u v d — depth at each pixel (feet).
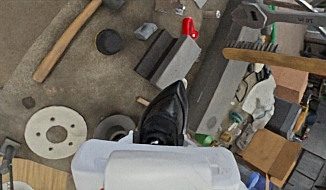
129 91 1.911
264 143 4.324
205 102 2.207
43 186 1.852
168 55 1.724
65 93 1.501
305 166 18.664
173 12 1.924
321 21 0.631
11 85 1.189
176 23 1.996
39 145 1.447
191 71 2.389
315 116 19.235
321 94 17.850
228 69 2.174
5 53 2.823
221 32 2.343
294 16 0.727
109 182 0.283
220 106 2.329
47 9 3.084
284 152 3.807
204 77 2.341
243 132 4.050
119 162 0.295
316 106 19.872
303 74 5.648
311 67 0.868
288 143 3.882
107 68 1.681
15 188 1.530
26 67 1.232
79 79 1.546
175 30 2.020
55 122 1.495
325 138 18.335
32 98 1.327
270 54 1.069
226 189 0.499
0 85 2.910
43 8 3.028
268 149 4.163
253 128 4.625
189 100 2.415
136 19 1.696
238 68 2.320
